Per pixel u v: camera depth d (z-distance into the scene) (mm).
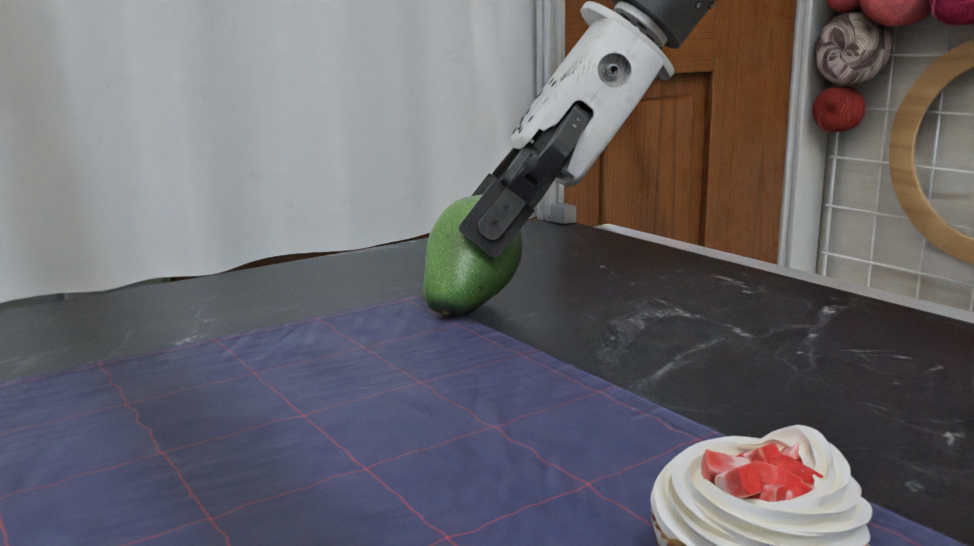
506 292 615
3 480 364
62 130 605
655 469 362
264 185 711
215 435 401
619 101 524
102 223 630
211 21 647
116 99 627
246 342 522
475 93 796
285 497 346
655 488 274
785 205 1319
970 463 363
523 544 311
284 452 383
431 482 355
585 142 526
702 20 1132
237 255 698
